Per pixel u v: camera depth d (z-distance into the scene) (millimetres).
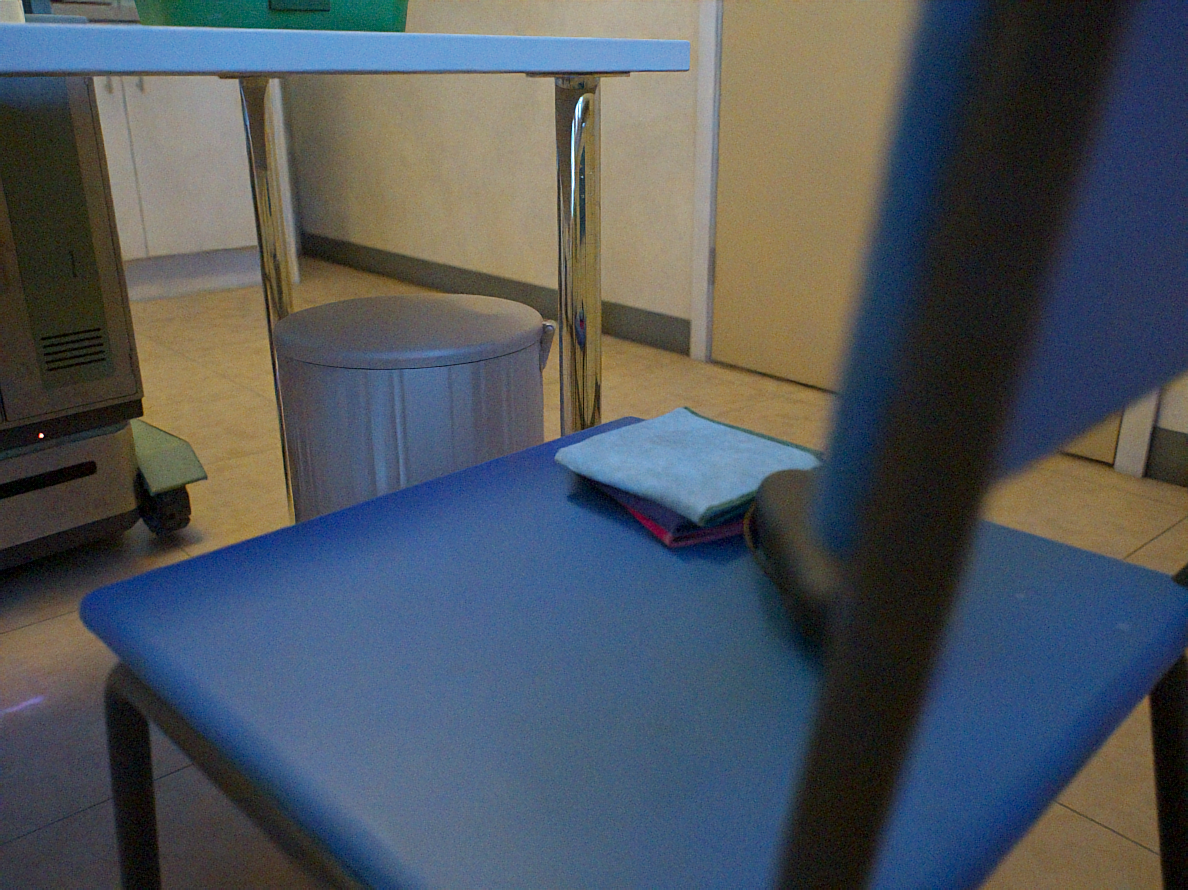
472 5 3084
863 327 162
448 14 3184
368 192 3803
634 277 2817
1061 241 142
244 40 622
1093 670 439
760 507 532
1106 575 522
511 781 372
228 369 2628
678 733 398
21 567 1567
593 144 883
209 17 799
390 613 488
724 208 2519
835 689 179
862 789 182
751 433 651
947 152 146
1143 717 1188
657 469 592
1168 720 532
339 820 355
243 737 400
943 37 142
